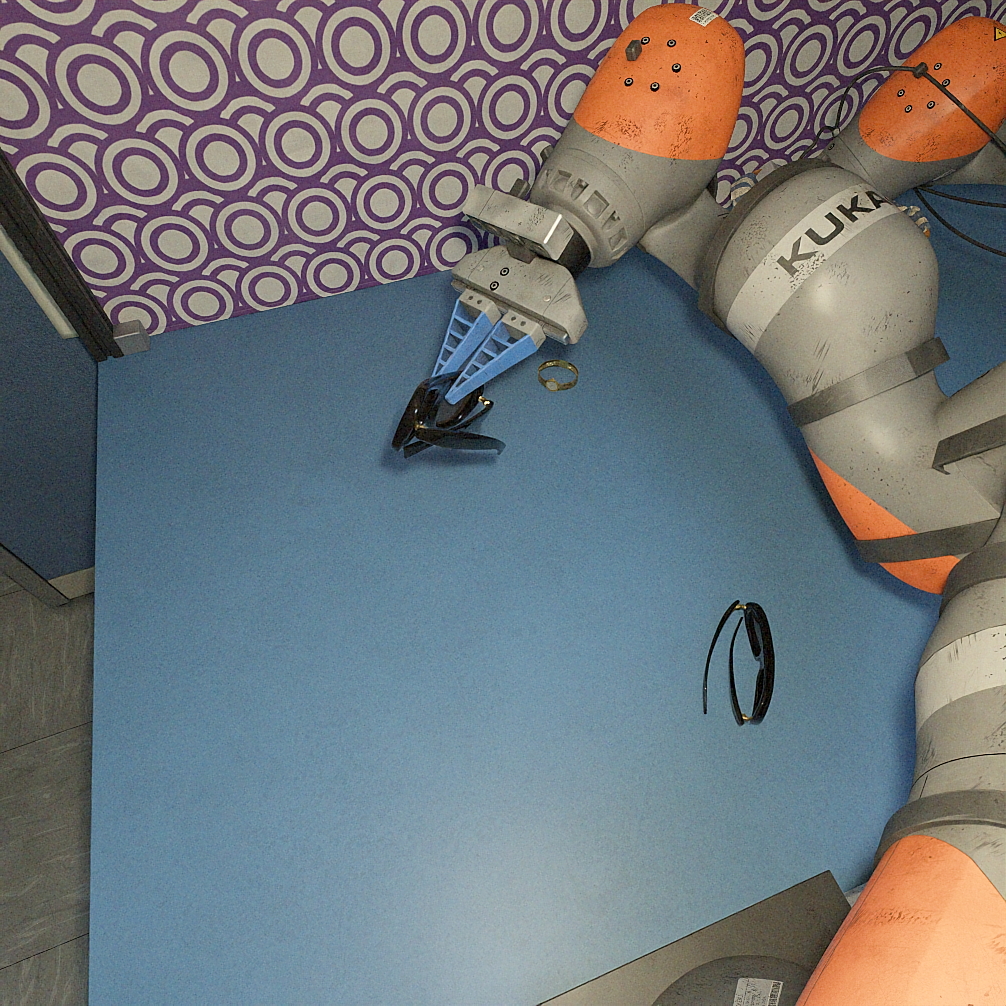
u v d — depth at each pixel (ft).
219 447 2.996
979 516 1.322
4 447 4.248
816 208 1.437
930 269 1.421
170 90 2.670
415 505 2.792
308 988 1.818
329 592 2.549
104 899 1.948
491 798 2.103
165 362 3.338
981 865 0.732
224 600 2.533
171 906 1.936
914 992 0.651
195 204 3.039
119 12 2.432
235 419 3.099
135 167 2.838
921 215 3.484
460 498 2.812
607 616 2.478
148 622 2.480
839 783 2.120
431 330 3.467
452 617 2.481
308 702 2.293
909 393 1.478
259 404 3.156
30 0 2.325
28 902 4.343
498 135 3.282
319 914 1.920
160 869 1.993
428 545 2.672
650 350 3.358
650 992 1.684
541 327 1.701
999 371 1.350
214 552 2.662
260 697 2.305
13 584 5.768
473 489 2.840
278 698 2.303
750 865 1.985
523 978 1.826
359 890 1.955
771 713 2.256
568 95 3.248
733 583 2.556
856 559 2.615
